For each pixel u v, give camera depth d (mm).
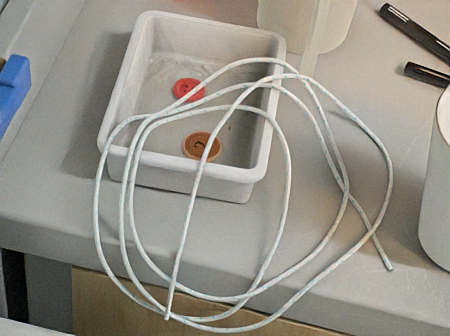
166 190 588
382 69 679
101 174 591
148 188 587
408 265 569
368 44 695
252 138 617
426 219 555
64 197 576
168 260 561
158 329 617
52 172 588
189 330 610
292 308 568
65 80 640
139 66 631
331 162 605
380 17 716
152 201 581
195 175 568
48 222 564
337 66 676
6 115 406
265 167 562
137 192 584
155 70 649
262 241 570
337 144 627
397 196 603
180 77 648
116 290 596
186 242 564
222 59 655
